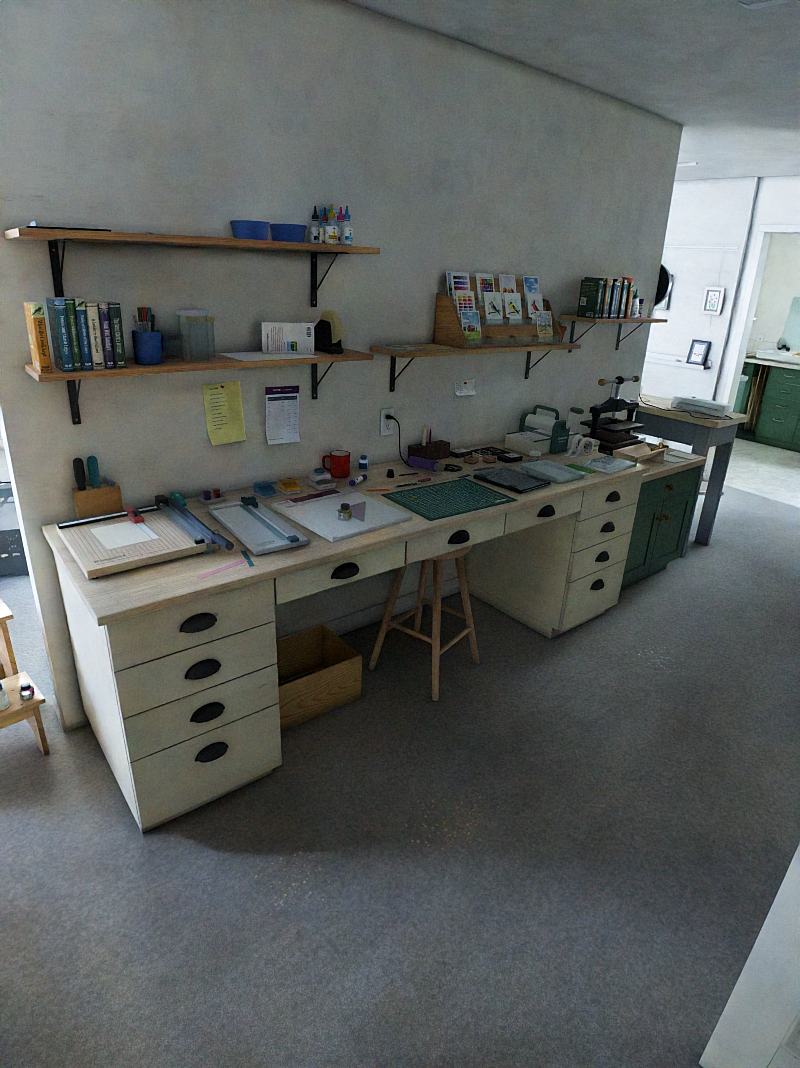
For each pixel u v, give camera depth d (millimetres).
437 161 2407
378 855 1798
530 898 1685
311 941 1547
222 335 2106
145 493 2116
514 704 2477
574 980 1477
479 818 1940
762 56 2209
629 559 3260
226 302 2077
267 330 2112
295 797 1987
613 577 3016
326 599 2784
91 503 1940
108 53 1637
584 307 3037
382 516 2094
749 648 2925
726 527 4414
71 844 1770
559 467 2750
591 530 2746
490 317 2696
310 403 2409
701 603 3330
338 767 2120
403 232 2418
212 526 1988
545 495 2415
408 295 2531
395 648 2815
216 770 1851
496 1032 1362
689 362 5236
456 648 2836
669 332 5380
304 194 2121
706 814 1979
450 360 2787
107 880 1671
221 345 2115
